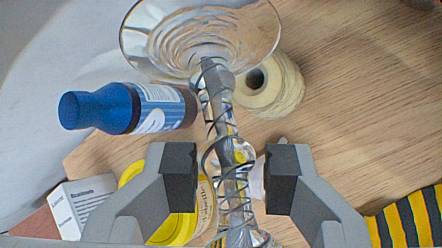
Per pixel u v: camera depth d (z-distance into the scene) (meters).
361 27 0.213
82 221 0.421
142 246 0.068
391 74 0.209
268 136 0.316
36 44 0.253
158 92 0.313
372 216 0.237
